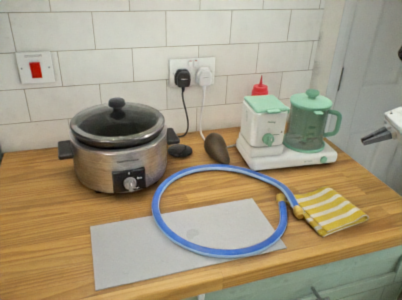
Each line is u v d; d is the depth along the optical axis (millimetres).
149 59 1086
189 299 749
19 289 672
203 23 1085
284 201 902
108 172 876
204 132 1251
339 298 935
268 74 1237
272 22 1152
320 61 1287
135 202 906
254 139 1005
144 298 675
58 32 976
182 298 708
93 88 1076
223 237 807
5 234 792
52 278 696
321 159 1062
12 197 904
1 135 1058
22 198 902
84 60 1030
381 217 892
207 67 1141
